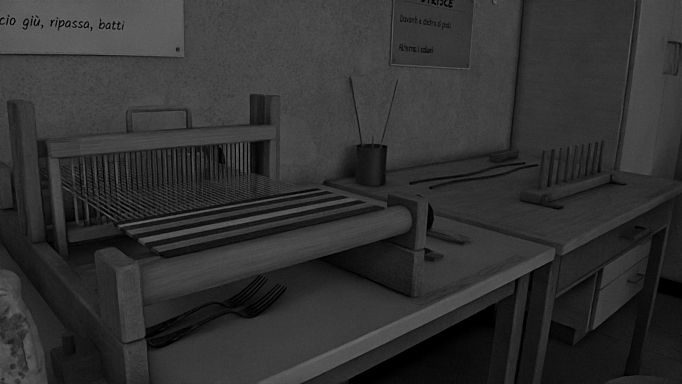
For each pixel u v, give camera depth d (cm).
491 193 139.1
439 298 73.2
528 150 211.0
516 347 100.2
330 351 58.6
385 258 75.5
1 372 39.0
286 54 131.1
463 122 190.2
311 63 137.1
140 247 89.3
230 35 119.3
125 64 104.3
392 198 72.9
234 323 64.0
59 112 97.4
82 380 49.5
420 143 175.2
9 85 90.5
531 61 204.5
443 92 178.5
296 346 59.2
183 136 77.7
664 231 167.1
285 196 73.4
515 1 199.1
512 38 202.5
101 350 50.0
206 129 80.5
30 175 66.4
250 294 72.5
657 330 222.0
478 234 103.1
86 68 99.2
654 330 222.0
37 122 95.1
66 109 98.2
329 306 69.7
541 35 199.8
